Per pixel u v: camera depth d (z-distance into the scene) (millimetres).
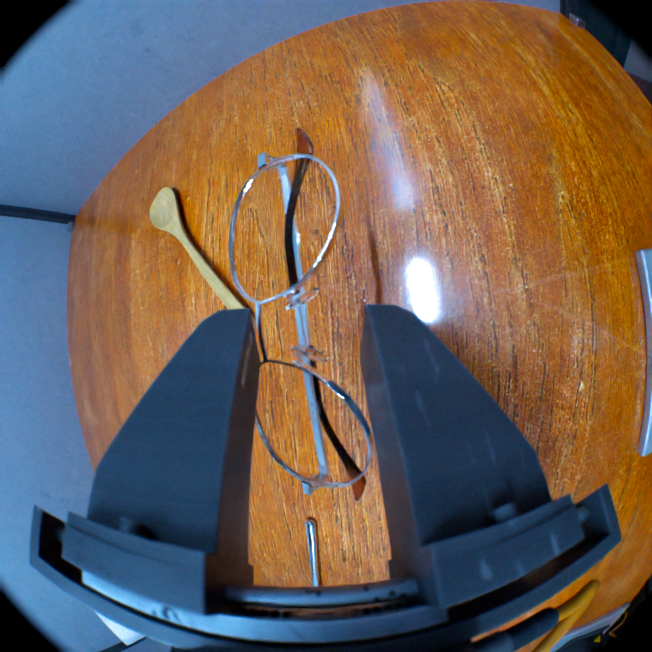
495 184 163
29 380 363
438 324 185
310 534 218
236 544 50
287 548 239
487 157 163
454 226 177
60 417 426
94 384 402
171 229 269
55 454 384
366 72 194
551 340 153
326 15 192
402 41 176
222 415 62
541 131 141
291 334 228
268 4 160
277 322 233
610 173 118
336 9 182
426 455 56
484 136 162
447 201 178
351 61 199
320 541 224
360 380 207
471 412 64
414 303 191
